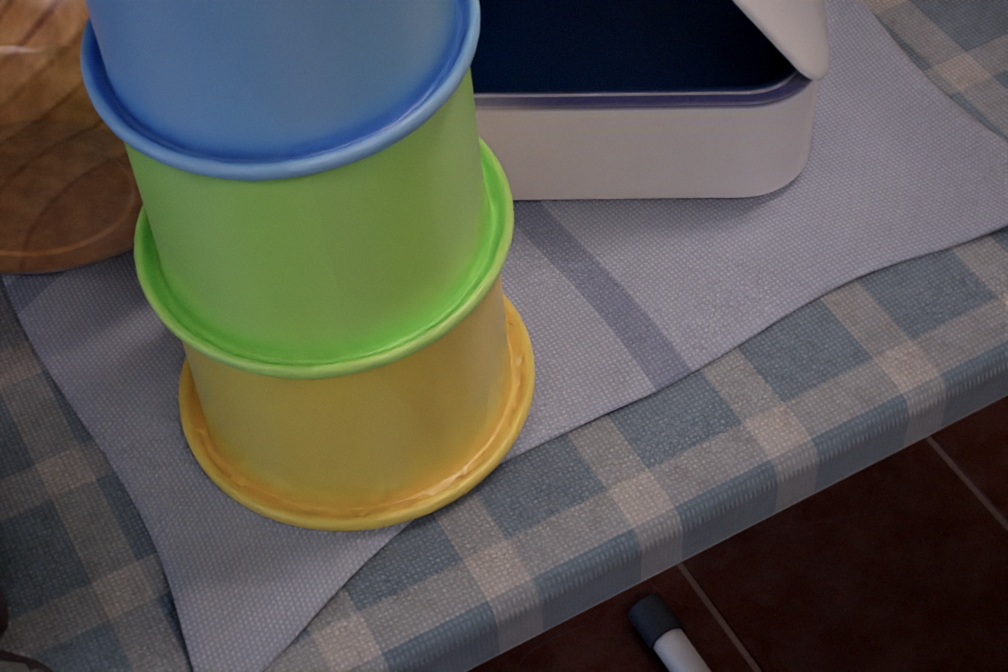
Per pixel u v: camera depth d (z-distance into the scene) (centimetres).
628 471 50.1
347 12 36.4
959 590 147.2
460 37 40.8
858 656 143.8
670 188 55.6
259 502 49.1
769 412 51.2
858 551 149.9
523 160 54.8
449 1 39.9
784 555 150.0
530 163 54.9
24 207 50.4
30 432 52.0
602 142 54.1
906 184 56.4
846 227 55.3
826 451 50.9
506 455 50.6
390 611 47.7
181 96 37.8
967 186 56.2
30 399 52.8
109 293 55.1
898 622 145.6
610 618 147.1
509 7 60.8
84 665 47.1
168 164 38.9
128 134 39.2
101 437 51.7
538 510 49.5
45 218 51.0
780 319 53.3
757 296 53.8
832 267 54.3
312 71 37.1
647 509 49.4
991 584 147.4
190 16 35.8
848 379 51.8
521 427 50.5
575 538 48.9
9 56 46.2
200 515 49.7
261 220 40.2
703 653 144.7
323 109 38.0
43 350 53.8
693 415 51.3
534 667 144.6
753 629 145.8
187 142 39.0
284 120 37.9
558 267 54.9
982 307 53.2
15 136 47.5
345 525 48.6
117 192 50.6
